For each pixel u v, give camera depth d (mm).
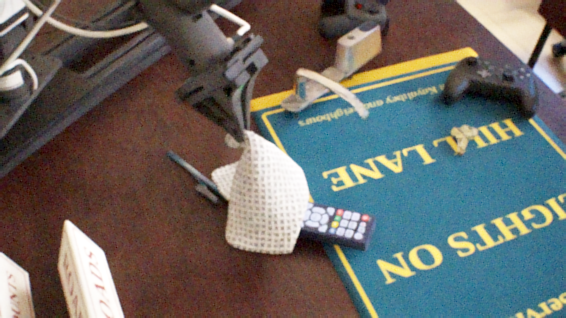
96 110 1075
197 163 979
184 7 708
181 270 840
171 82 1121
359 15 1172
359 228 841
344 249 856
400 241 862
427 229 875
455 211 896
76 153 1002
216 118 820
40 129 979
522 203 902
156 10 726
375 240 865
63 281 816
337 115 1045
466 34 1206
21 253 864
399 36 1203
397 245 858
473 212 894
